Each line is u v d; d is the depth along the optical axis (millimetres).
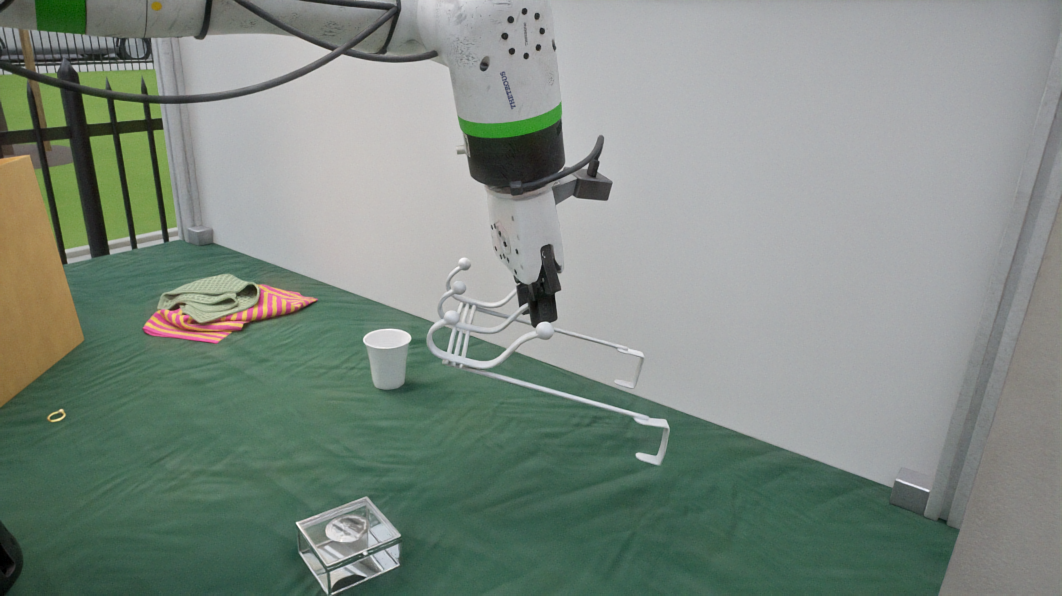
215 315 1307
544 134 724
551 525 862
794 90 897
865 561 830
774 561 823
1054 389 927
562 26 1057
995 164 798
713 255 1019
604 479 950
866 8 829
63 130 2396
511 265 818
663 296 1083
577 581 780
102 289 1458
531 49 677
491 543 828
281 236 1591
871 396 946
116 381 1125
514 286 1245
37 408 1044
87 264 1583
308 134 1447
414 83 1250
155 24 641
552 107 719
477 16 655
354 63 1320
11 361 1066
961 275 847
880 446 957
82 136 2428
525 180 738
